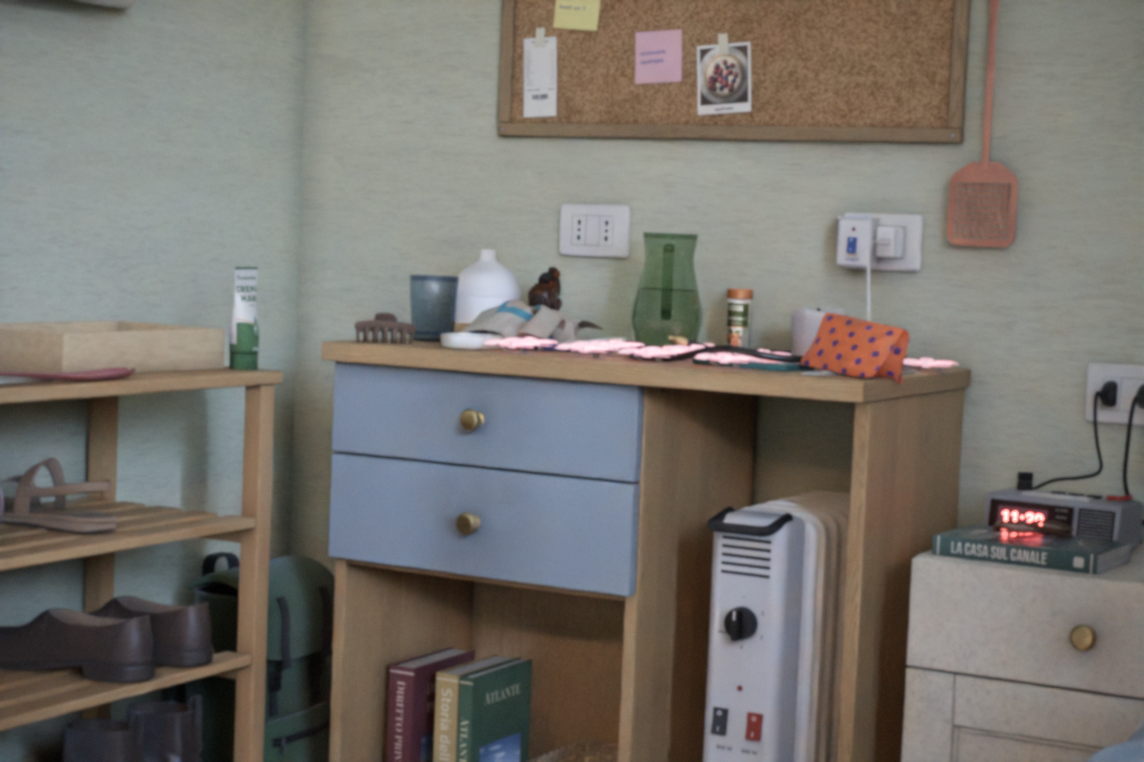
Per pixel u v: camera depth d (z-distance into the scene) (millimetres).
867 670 2580
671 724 2819
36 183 2846
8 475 2839
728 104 2999
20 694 2535
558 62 3132
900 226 2896
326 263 3368
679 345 2821
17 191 2815
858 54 2902
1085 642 2372
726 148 3018
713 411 2867
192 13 3111
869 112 2898
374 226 3319
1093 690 2398
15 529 2615
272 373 2802
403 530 2841
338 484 2890
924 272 2882
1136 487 2755
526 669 3064
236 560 3176
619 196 3105
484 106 3211
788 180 2973
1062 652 2413
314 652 3167
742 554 2614
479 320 2917
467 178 3232
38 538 2550
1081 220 2774
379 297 3321
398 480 2842
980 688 2463
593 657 3138
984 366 2847
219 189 3198
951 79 2834
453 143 3241
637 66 3067
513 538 2758
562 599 3159
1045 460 2812
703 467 2851
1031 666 2432
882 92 2888
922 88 2860
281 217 3343
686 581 2828
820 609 2672
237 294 2789
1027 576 2429
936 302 2876
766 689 2606
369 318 3332
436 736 2962
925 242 2879
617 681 3120
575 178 3140
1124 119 2740
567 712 3164
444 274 3260
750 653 2614
